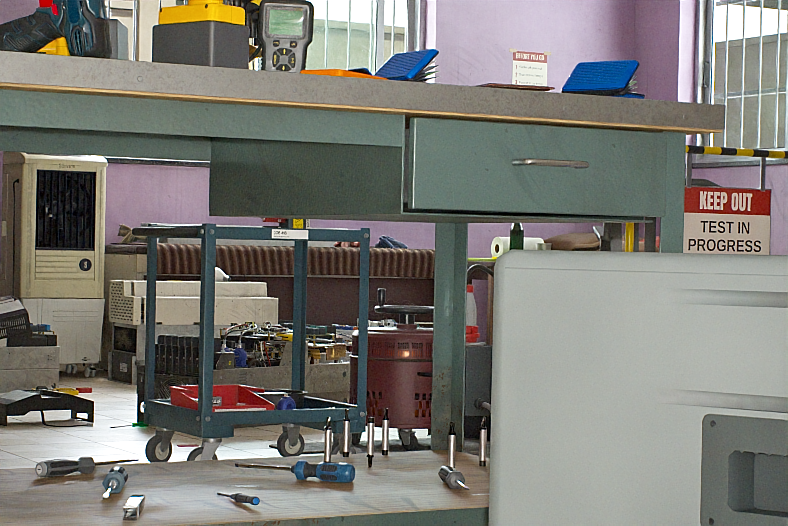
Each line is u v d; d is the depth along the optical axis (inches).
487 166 102.56
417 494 108.29
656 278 75.02
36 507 99.78
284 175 113.41
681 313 74.30
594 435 76.80
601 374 76.61
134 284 289.45
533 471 78.67
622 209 107.33
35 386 268.60
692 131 109.17
